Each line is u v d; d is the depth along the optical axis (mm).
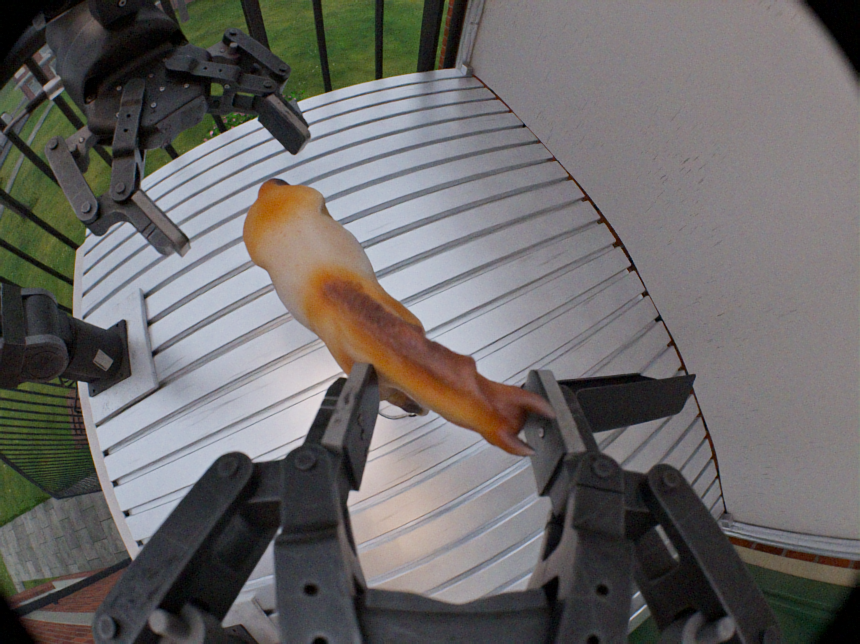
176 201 333
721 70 130
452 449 295
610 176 349
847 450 97
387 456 287
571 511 51
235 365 291
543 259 363
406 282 335
